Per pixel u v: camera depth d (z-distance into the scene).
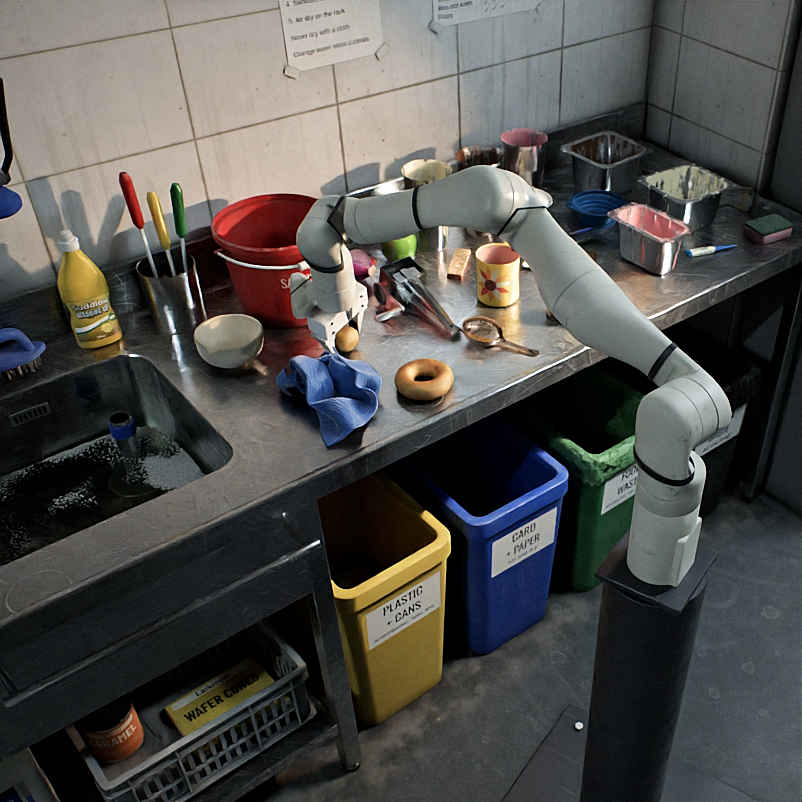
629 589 1.396
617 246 2.136
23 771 1.648
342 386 1.667
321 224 1.484
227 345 1.760
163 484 1.701
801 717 2.265
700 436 1.219
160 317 1.776
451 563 2.198
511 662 2.347
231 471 1.524
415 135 2.100
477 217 1.327
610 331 1.271
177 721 1.927
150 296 1.750
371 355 1.780
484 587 2.168
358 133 2.001
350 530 2.321
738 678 2.341
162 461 1.746
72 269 1.657
